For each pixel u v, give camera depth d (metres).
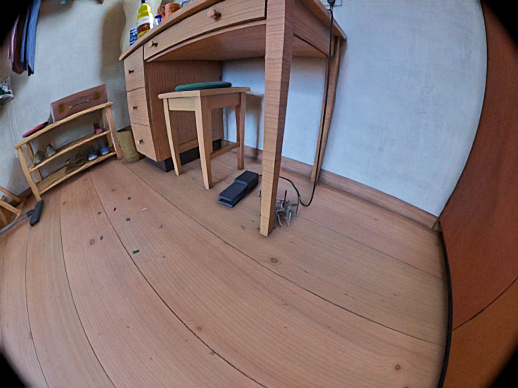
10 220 0.449
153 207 0.722
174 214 0.694
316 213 0.732
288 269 0.515
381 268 0.498
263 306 0.417
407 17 0.302
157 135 0.827
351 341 0.321
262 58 0.793
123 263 0.475
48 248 0.427
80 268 0.413
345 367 0.266
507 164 0.161
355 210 0.754
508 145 0.149
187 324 0.359
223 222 0.673
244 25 0.312
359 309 0.392
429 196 0.609
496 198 0.209
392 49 0.435
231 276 0.489
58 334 0.197
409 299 0.385
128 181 0.898
